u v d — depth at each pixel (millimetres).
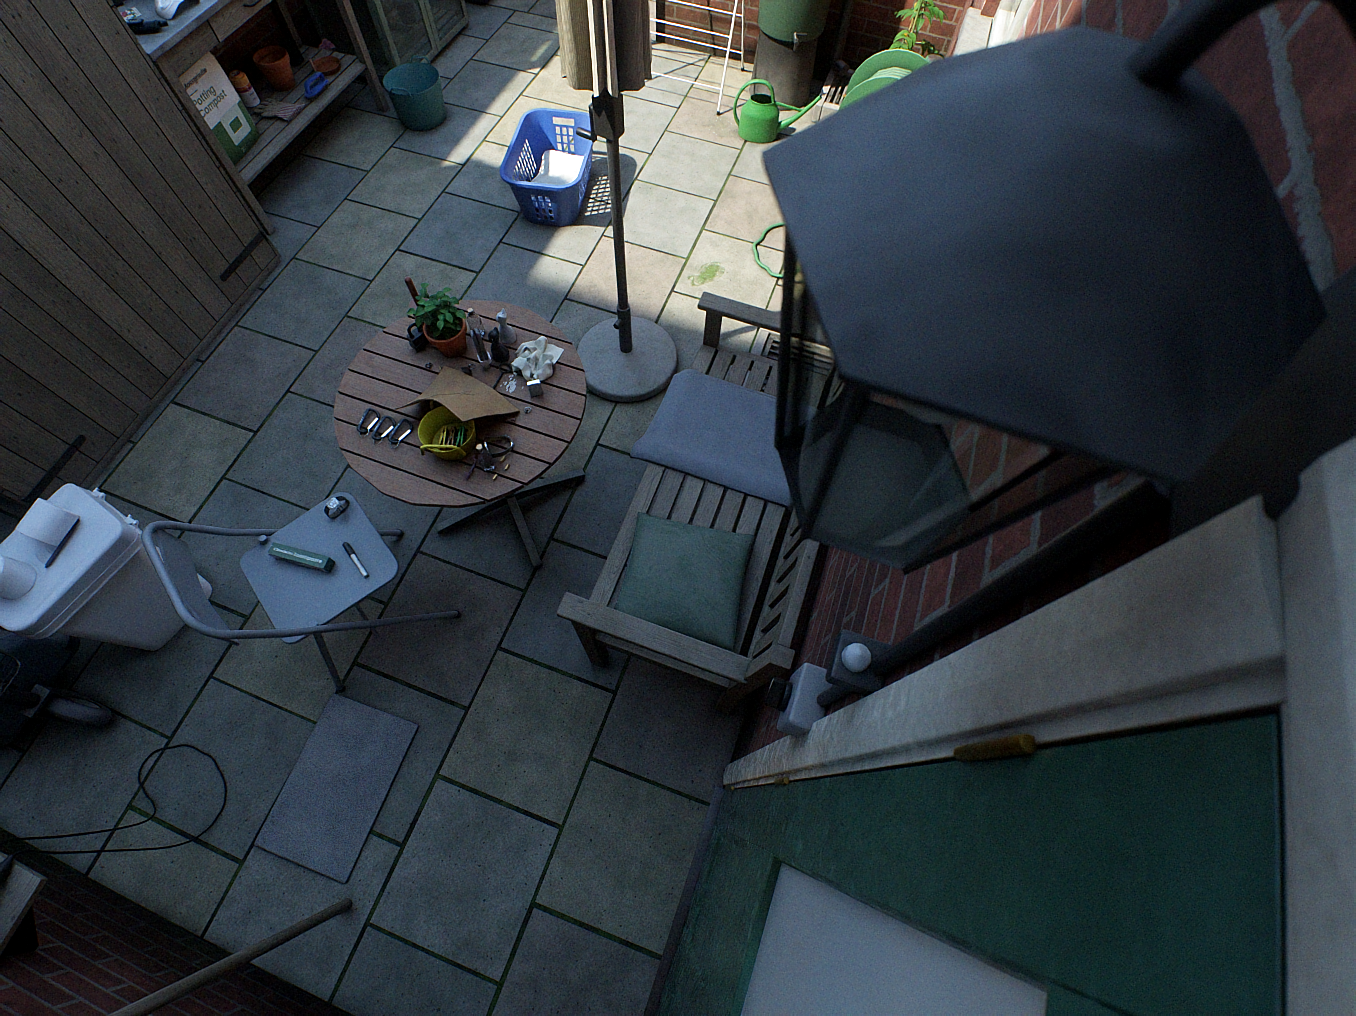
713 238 3069
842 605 1082
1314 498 203
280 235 3007
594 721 2090
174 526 1596
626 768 2030
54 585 1689
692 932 1624
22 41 1739
